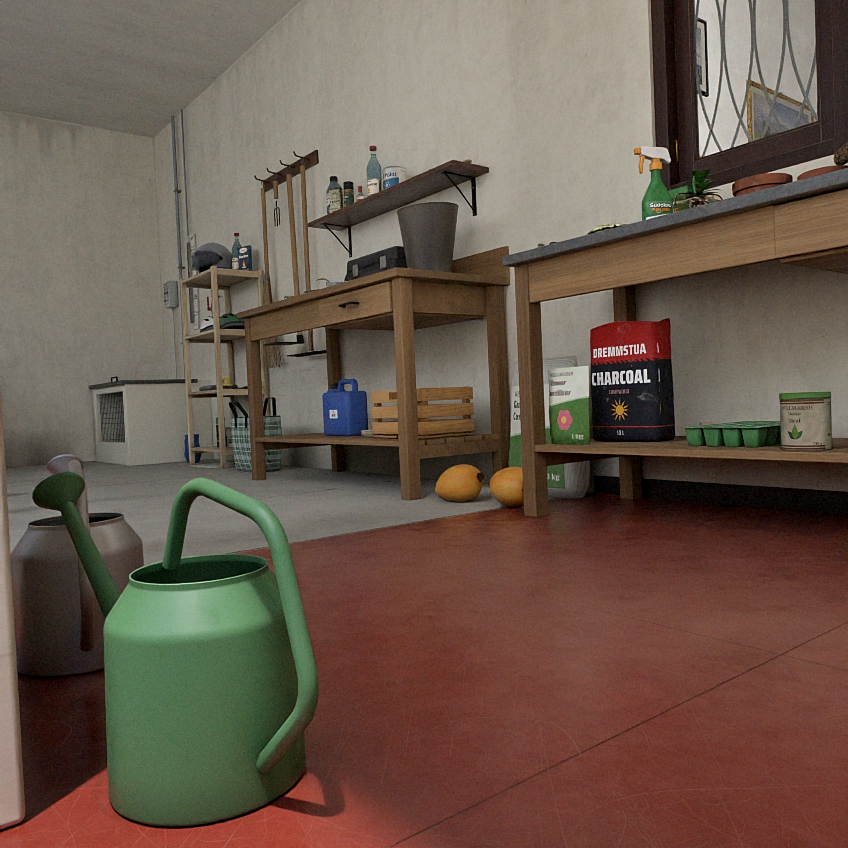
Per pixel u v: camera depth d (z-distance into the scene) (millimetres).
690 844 603
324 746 804
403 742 806
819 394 1644
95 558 902
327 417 3583
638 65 2543
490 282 3006
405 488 2793
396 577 1567
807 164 2121
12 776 669
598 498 2621
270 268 4760
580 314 2796
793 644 1059
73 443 5936
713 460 2397
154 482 3943
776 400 2226
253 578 716
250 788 676
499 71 3066
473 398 3293
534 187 2946
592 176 2720
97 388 5819
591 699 898
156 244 6347
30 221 5755
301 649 633
